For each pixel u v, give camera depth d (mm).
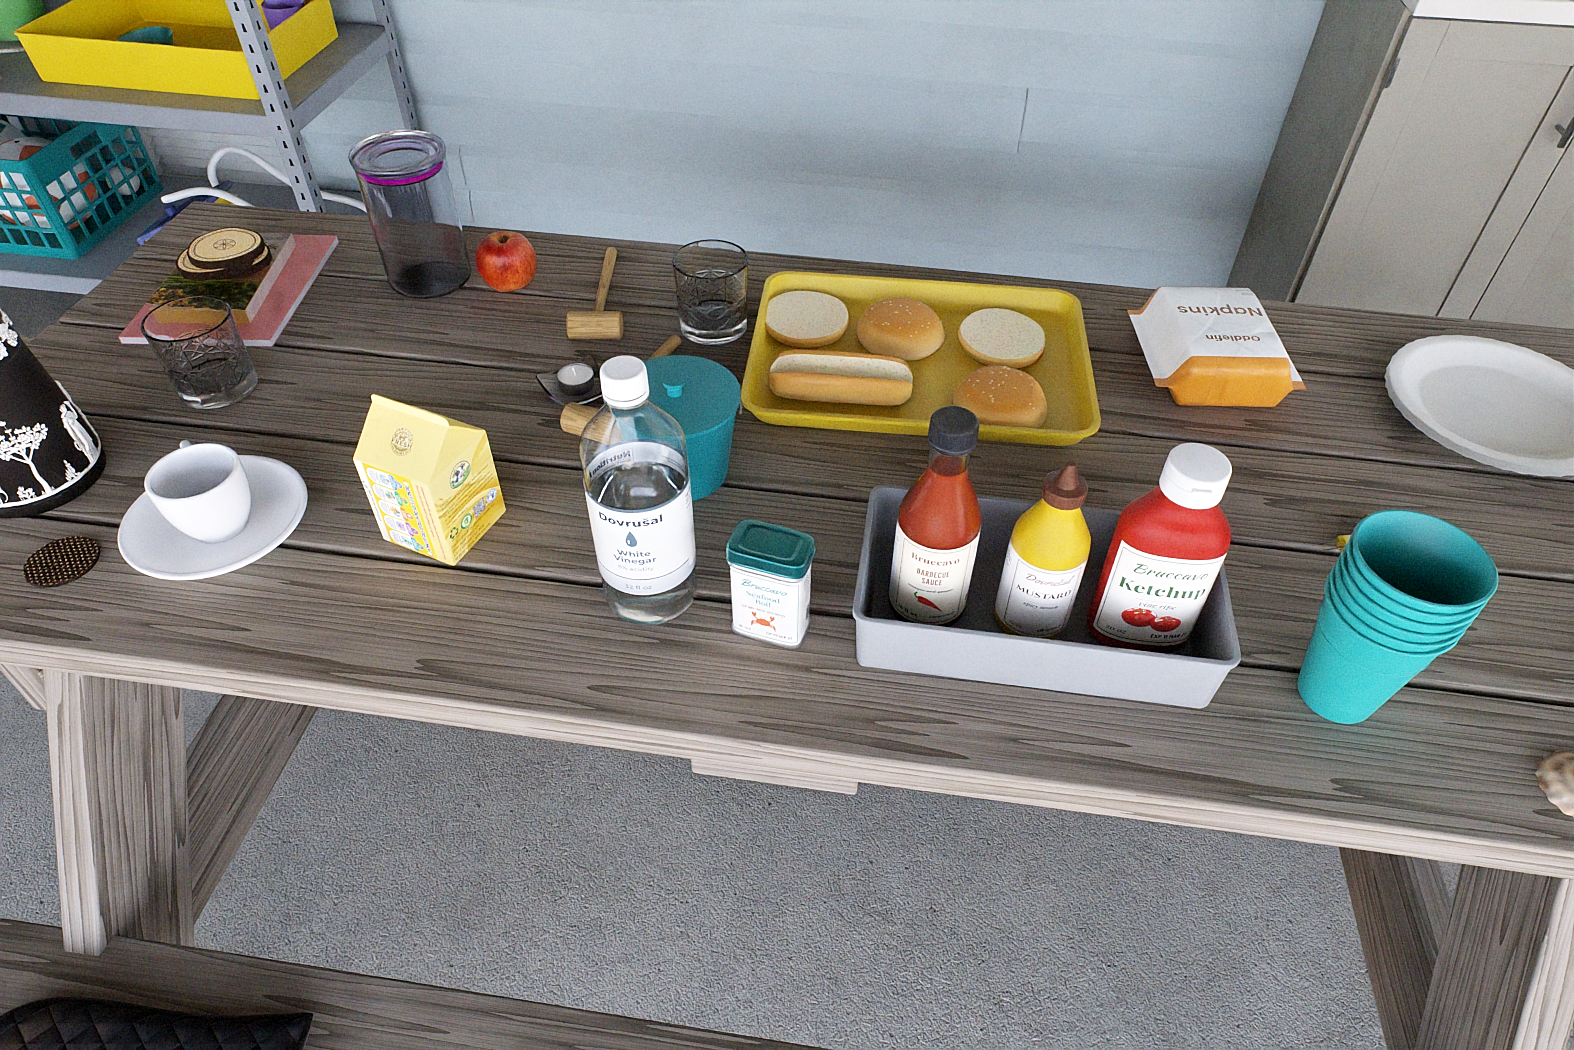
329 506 997
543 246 1341
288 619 898
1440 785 804
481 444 926
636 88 2441
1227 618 831
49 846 1536
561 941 1451
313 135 2661
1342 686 806
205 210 1392
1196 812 798
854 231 2629
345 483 1021
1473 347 1183
